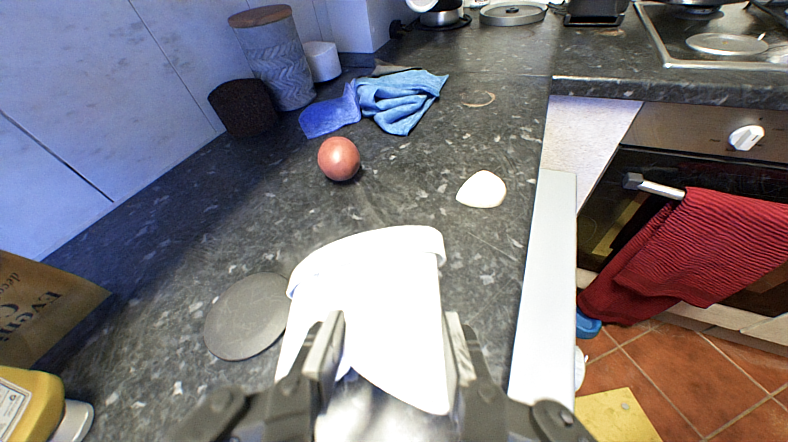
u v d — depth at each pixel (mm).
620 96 528
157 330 271
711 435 825
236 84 473
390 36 794
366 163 419
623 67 538
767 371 911
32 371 199
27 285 237
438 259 152
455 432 193
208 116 514
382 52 759
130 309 291
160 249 346
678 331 1022
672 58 525
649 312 898
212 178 439
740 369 925
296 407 78
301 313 156
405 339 116
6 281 224
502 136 427
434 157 410
